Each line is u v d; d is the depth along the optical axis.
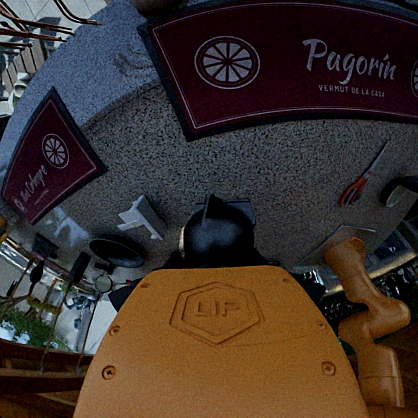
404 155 0.148
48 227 0.394
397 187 0.198
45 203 0.296
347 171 0.221
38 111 0.119
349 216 0.320
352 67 0.073
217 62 0.114
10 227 0.319
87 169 0.232
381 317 0.177
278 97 0.144
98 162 0.224
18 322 1.432
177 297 0.063
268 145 0.207
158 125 0.187
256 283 0.071
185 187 0.276
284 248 0.439
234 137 0.202
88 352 2.100
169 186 0.274
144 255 0.488
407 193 0.223
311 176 0.242
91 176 0.246
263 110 0.162
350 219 0.329
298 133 0.185
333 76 0.097
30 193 0.263
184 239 0.165
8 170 0.191
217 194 0.287
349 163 0.206
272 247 0.433
